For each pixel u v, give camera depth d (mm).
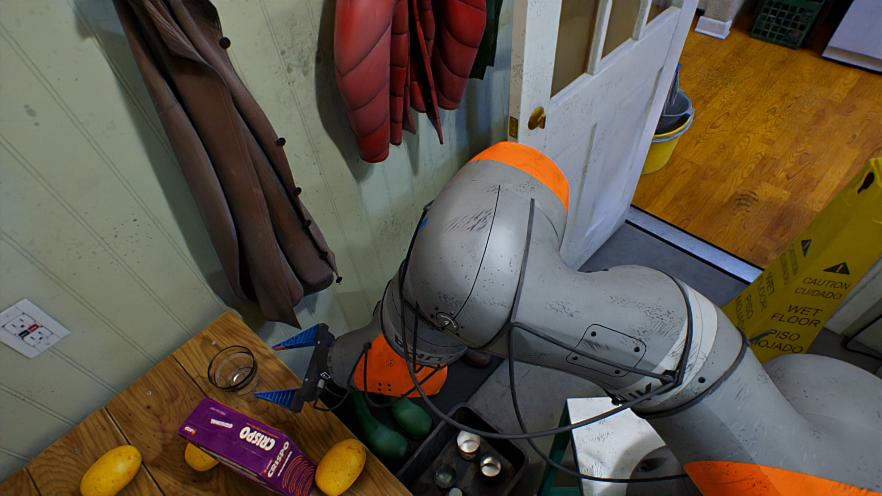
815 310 1516
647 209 2385
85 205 848
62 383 988
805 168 2469
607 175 1819
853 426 481
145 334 1070
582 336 442
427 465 1734
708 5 3147
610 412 435
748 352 480
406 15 947
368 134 1084
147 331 1070
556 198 477
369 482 913
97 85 773
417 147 1440
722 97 2846
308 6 964
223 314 1161
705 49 3141
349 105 1003
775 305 1546
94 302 949
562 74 1876
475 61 1341
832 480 449
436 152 1523
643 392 479
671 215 2352
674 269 2168
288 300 1042
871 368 1850
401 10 931
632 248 2252
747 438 459
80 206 843
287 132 1075
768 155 2542
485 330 433
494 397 1878
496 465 1721
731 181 2454
